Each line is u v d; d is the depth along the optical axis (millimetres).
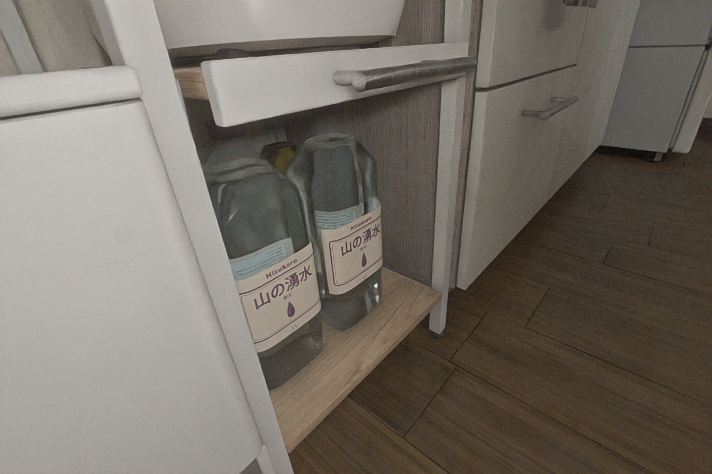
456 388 515
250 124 692
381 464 427
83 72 130
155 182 161
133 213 157
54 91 125
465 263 576
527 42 493
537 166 725
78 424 165
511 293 699
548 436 444
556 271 754
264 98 203
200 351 206
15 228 128
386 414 485
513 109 526
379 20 296
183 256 182
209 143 641
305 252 372
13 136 120
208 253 222
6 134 119
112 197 149
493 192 565
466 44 356
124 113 143
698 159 1332
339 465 429
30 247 133
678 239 836
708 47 1226
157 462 205
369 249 461
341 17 264
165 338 187
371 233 454
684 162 1311
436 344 593
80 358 157
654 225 903
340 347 463
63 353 152
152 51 167
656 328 591
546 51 564
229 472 256
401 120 541
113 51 165
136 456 194
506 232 691
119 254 158
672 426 443
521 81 522
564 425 456
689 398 475
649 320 610
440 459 428
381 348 457
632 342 568
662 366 524
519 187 669
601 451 423
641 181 1170
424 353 577
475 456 428
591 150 1211
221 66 179
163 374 192
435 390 514
